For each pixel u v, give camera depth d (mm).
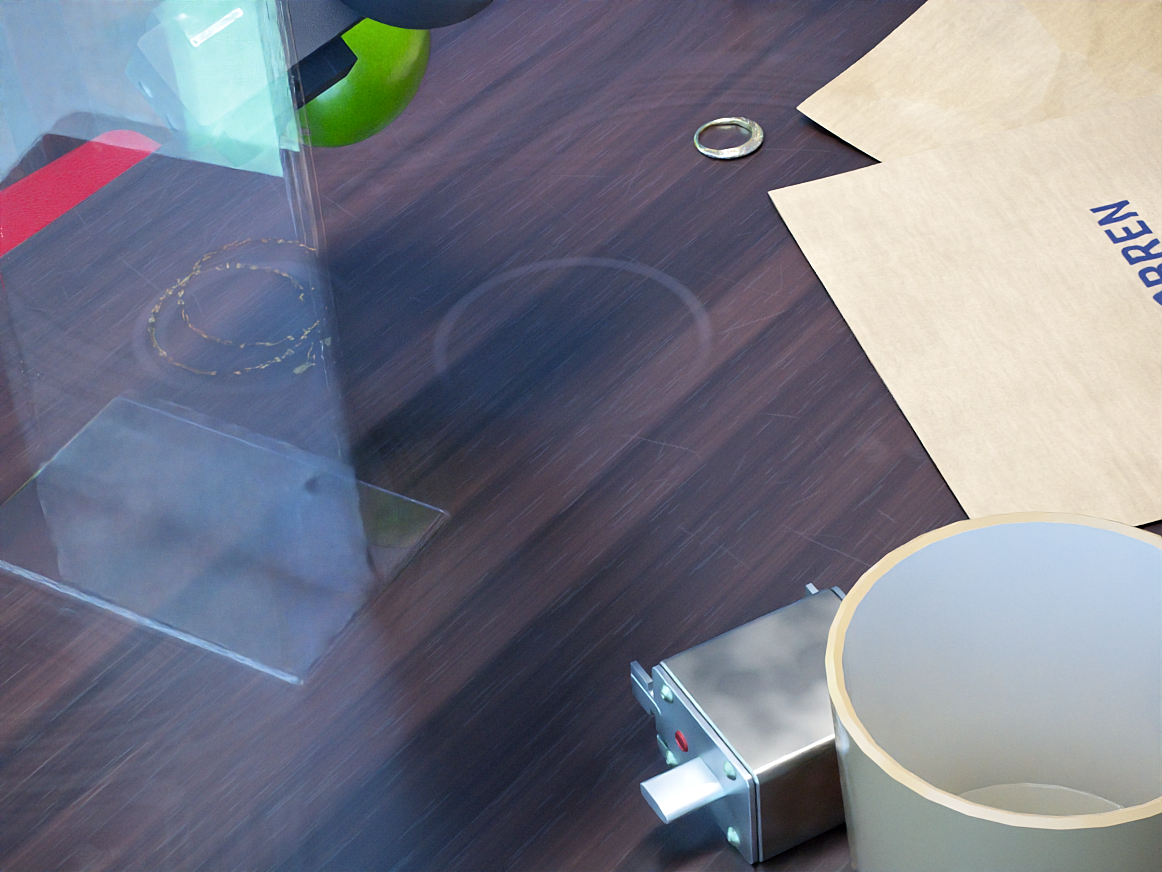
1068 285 783
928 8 872
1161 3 875
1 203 1309
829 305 787
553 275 807
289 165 859
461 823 651
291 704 684
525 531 725
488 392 769
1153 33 867
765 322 783
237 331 798
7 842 657
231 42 654
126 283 820
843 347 772
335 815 656
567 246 817
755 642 647
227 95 651
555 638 695
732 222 820
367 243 826
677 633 693
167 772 670
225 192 851
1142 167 821
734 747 623
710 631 692
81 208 850
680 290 797
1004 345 766
